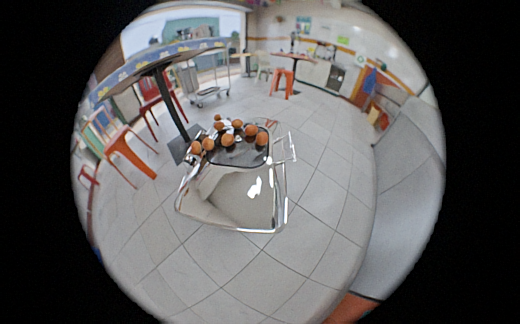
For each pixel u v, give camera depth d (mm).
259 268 354
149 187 556
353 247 355
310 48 1743
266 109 1222
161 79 369
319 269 320
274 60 2700
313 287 252
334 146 879
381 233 281
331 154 812
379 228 324
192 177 321
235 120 396
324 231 457
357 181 646
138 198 481
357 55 1013
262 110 1201
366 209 495
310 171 704
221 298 217
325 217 507
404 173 288
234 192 303
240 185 309
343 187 622
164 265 264
